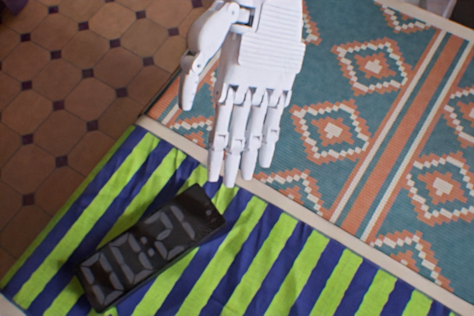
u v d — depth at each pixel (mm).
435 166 613
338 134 641
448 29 706
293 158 630
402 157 621
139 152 647
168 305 558
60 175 1434
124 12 1694
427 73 674
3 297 576
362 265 565
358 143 634
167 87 690
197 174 628
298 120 654
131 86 1558
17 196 1412
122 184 628
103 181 632
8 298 573
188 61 346
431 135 632
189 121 663
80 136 1488
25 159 1464
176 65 1584
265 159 450
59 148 1474
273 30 391
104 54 1621
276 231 588
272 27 390
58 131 1500
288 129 649
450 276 553
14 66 1619
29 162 1459
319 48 704
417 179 607
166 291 565
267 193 611
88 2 1724
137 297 564
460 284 549
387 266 564
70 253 592
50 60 1623
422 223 582
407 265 562
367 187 606
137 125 670
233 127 420
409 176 610
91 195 624
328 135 641
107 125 1499
